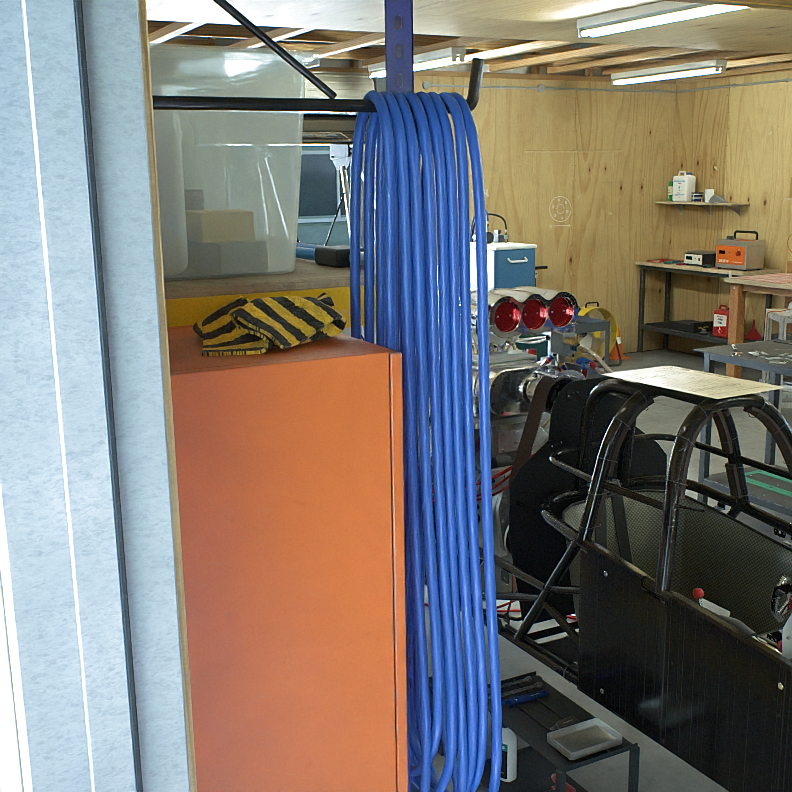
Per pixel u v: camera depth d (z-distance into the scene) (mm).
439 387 1321
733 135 9446
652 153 10034
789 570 3001
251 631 1167
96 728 846
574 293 9912
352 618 1226
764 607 3085
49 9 729
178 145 1504
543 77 9302
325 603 1205
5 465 785
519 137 9302
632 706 2782
